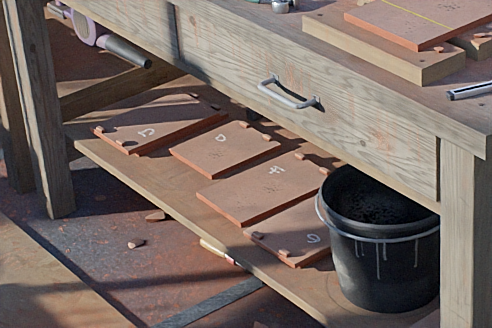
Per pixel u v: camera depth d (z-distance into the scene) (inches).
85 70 139.79
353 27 82.25
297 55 83.76
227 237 110.07
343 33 81.64
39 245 126.41
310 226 108.71
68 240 127.49
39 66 123.16
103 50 143.78
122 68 139.54
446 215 77.97
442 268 80.22
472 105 74.79
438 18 81.24
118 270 122.44
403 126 78.47
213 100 131.65
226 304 116.46
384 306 98.96
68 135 127.58
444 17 81.30
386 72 79.16
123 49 139.77
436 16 81.52
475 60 79.65
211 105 129.00
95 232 128.36
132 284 120.33
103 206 132.42
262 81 87.61
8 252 125.75
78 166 139.77
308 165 118.26
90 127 126.58
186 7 93.04
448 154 75.73
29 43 121.57
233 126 125.60
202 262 122.55
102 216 130.80
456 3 82.98
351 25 82.53
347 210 103.03
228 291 118.11
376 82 78.13
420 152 78.03
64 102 135.32
